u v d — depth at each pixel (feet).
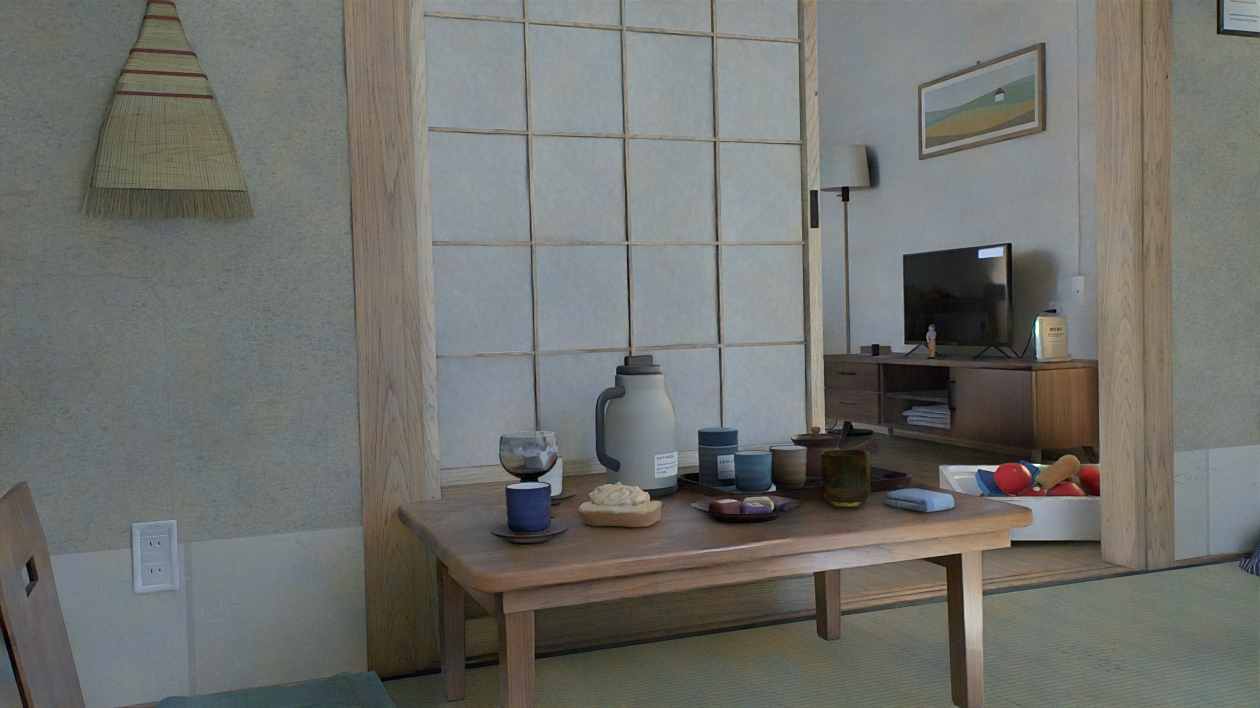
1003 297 14.330
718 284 7.309
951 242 16.469
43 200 5.756
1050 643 6.724
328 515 6.311
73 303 5.817
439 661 6.670
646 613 7.110
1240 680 6.000
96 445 5.872
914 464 14.593
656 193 7.154
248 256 6.122
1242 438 8.864
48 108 5.755
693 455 7.207
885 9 17.877
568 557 4.637
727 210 7.341
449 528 5.364
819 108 19.964
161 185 5.766
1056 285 14.420
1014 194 15.119
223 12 6.047
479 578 4.405
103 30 5.838
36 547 4.992
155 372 5.966
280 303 6.189
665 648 6.815
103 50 5.840
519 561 4.587
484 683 6.255
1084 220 13.910
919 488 6.180
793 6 7.482
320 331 6.270
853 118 18.900
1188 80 8.567
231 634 6.138
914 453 15.707
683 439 7.265
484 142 6.737
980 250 14.723
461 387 6.722
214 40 6.034
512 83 6.791
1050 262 14.509
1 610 4.114
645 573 4.646
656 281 7.169
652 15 7.114
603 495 5.339
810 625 7.232
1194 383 8.667
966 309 15.057
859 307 18.943
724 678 6.226
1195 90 8.595
